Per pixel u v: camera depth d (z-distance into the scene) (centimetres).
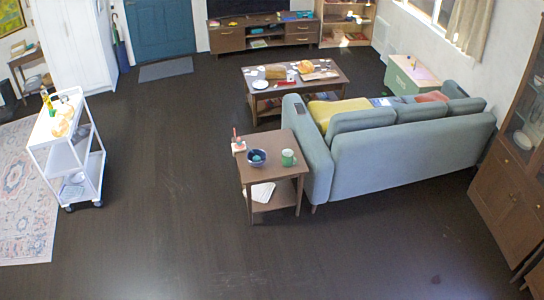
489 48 248.0
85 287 215.0
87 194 260.8
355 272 231.1
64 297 206.5
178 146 320.2
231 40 411.9
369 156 225.5
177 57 445.3
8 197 269.6
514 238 214.2
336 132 228.0
